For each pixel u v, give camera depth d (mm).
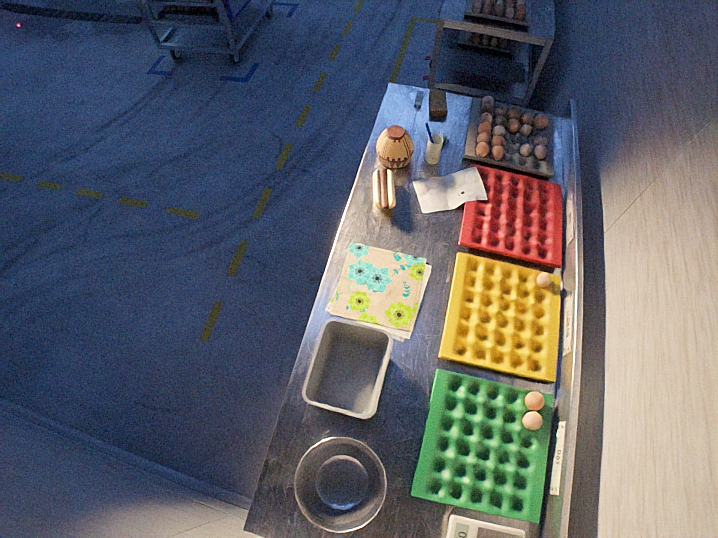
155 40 2731
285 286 2052
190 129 2583
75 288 2077
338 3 3243
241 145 2494
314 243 2158
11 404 1794
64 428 1738
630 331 822
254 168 2403
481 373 964
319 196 2294
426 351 993
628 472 701
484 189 1171
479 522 791
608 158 1107
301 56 2896
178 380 1847
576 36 1600
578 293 952
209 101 2703
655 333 728
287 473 874
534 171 1209
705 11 762
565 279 1045
